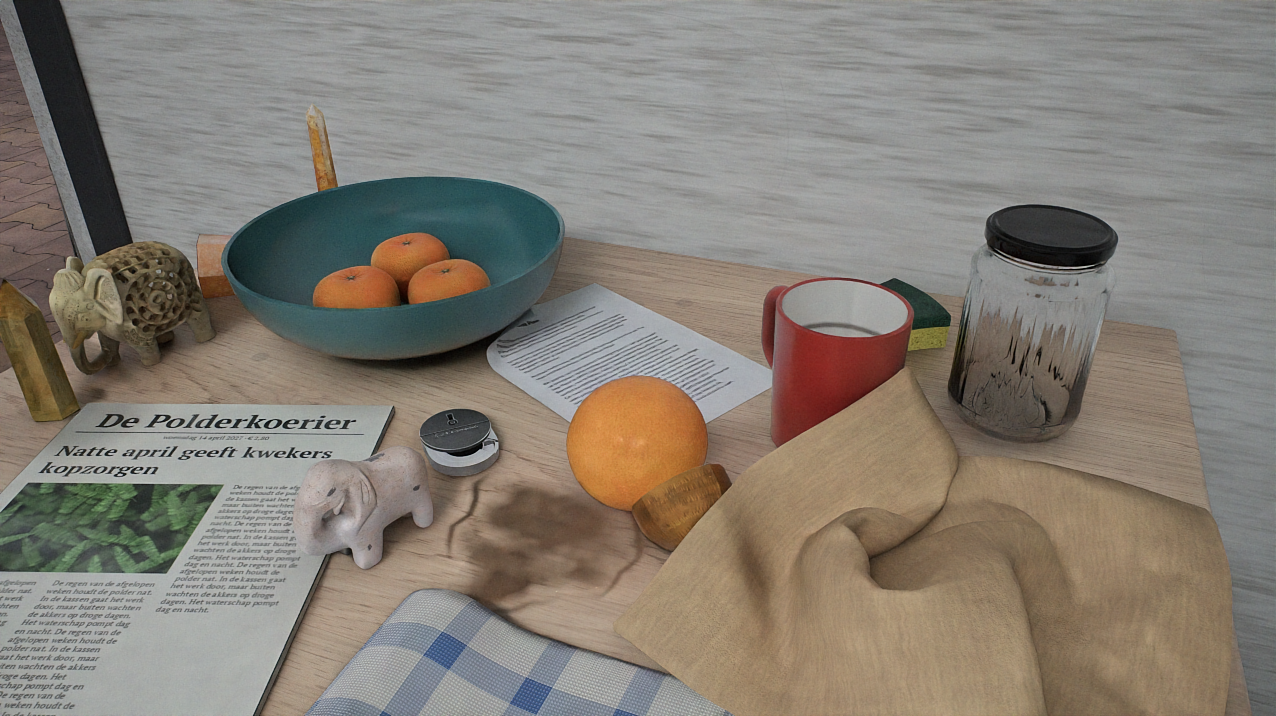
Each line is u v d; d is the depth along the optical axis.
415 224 0.817
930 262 0.792
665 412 0.504
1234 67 0.646
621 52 0.805
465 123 0.897
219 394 0.656
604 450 0.499
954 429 0.611
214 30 0.955
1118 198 0.714
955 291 0.796
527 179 0.901
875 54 0.729
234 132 1.010
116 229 1.138
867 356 0.526
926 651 0.389
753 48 0.762
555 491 0.560
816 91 0.760
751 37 0.758
